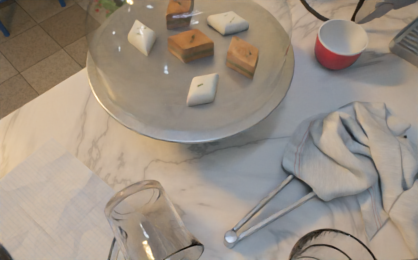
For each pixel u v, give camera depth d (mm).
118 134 487
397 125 478
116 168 460
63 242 412
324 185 416
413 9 616
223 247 410
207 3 490
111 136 485
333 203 438
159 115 395
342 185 417
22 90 1670
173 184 449
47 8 1958
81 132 488
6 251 407
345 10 615
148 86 416
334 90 527
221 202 437
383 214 428
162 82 419
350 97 520
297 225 424
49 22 1902
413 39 555
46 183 449
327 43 556
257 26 467
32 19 1913
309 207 435
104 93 410
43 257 404
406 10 615
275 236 417
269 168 461
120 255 405
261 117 395
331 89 528
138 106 401
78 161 465
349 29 533
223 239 415
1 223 423
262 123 497
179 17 451
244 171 459
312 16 607
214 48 447
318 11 614
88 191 444
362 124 461
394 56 561
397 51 554
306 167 426
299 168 426
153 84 418
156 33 460
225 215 429
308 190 446
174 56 440
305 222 425
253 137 485
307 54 563
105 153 472
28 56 1779
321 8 617
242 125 389
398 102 516
